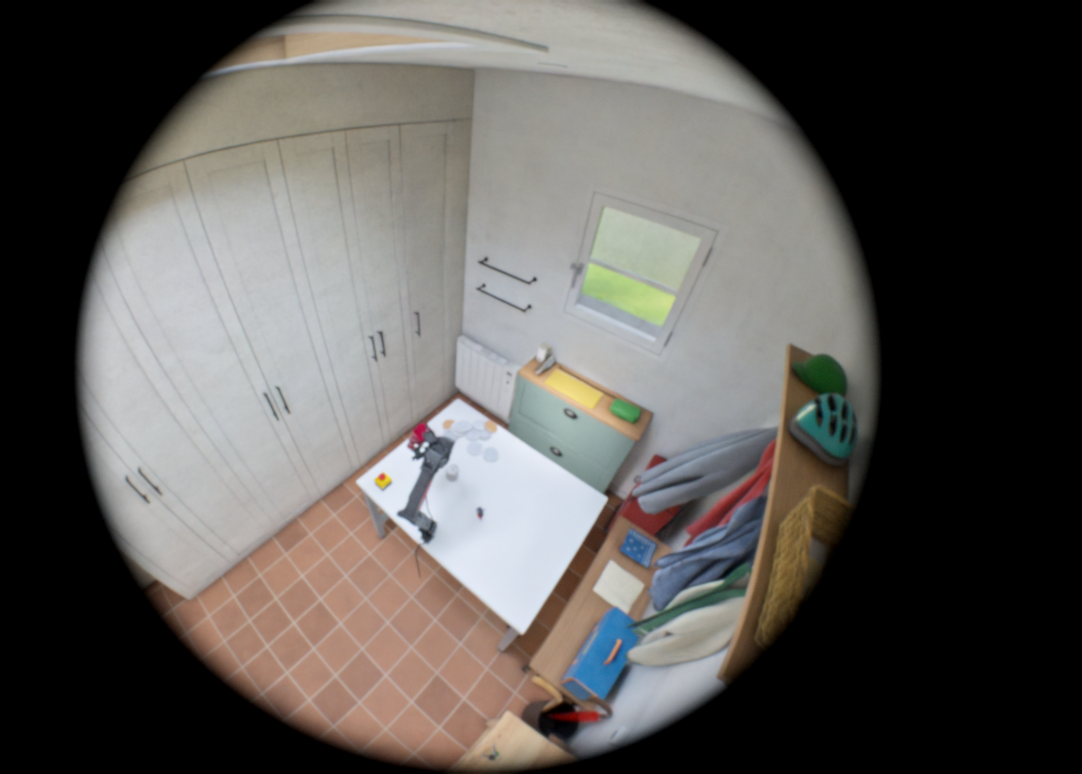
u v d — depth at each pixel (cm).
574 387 219.9
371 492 179.9
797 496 68.6
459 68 166.0
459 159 199.2
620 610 144.2
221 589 194.2
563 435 233.8
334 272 172.3
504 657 184.0
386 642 185.5
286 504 221.9
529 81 160.7
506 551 162.3
